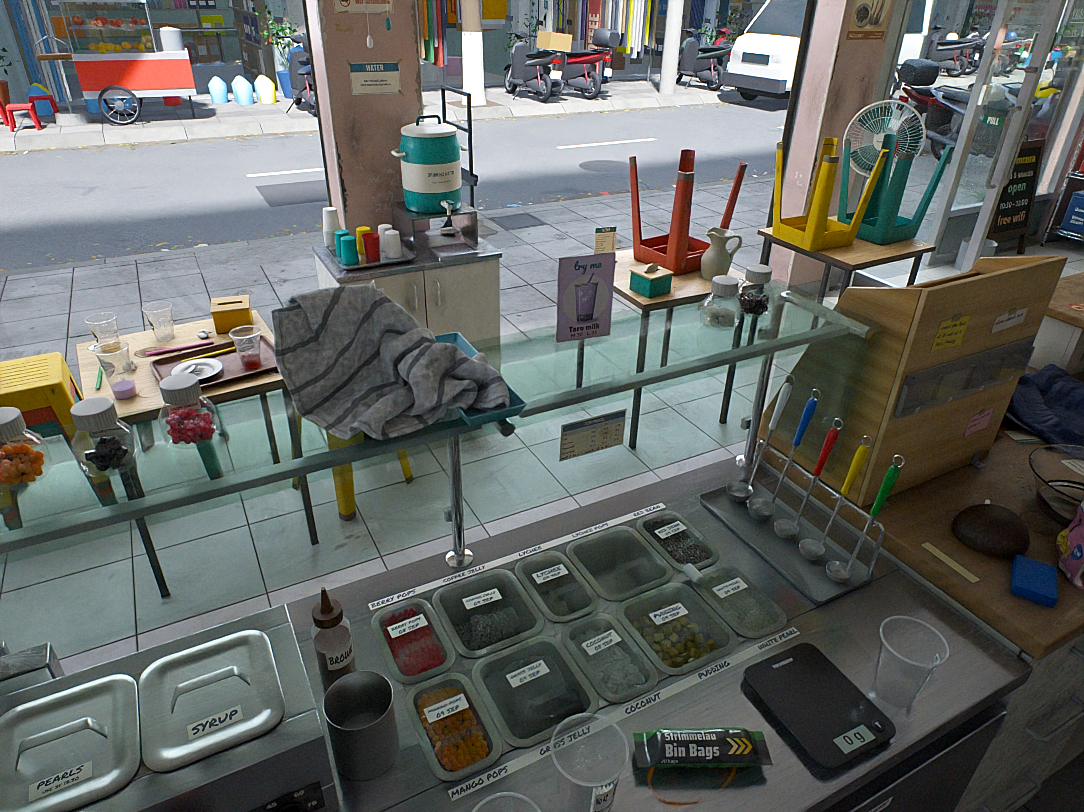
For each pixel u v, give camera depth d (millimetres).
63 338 4131
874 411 1372
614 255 1144
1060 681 1345
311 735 867
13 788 803
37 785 806
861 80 4202
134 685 919
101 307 4520
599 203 6827
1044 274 1372
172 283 4888
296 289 4827
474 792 985
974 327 1341
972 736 1203
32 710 885
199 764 833
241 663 954
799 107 4321
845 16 3937
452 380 980
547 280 5042
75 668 2166
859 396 1395
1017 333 1427
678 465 3127
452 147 2959
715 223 6305
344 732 943
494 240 5801
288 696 914
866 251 3436
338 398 1000
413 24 2934
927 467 1509
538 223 6225
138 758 833
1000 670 1175
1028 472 1572
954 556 1336
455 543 1349
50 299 4616
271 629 1007
